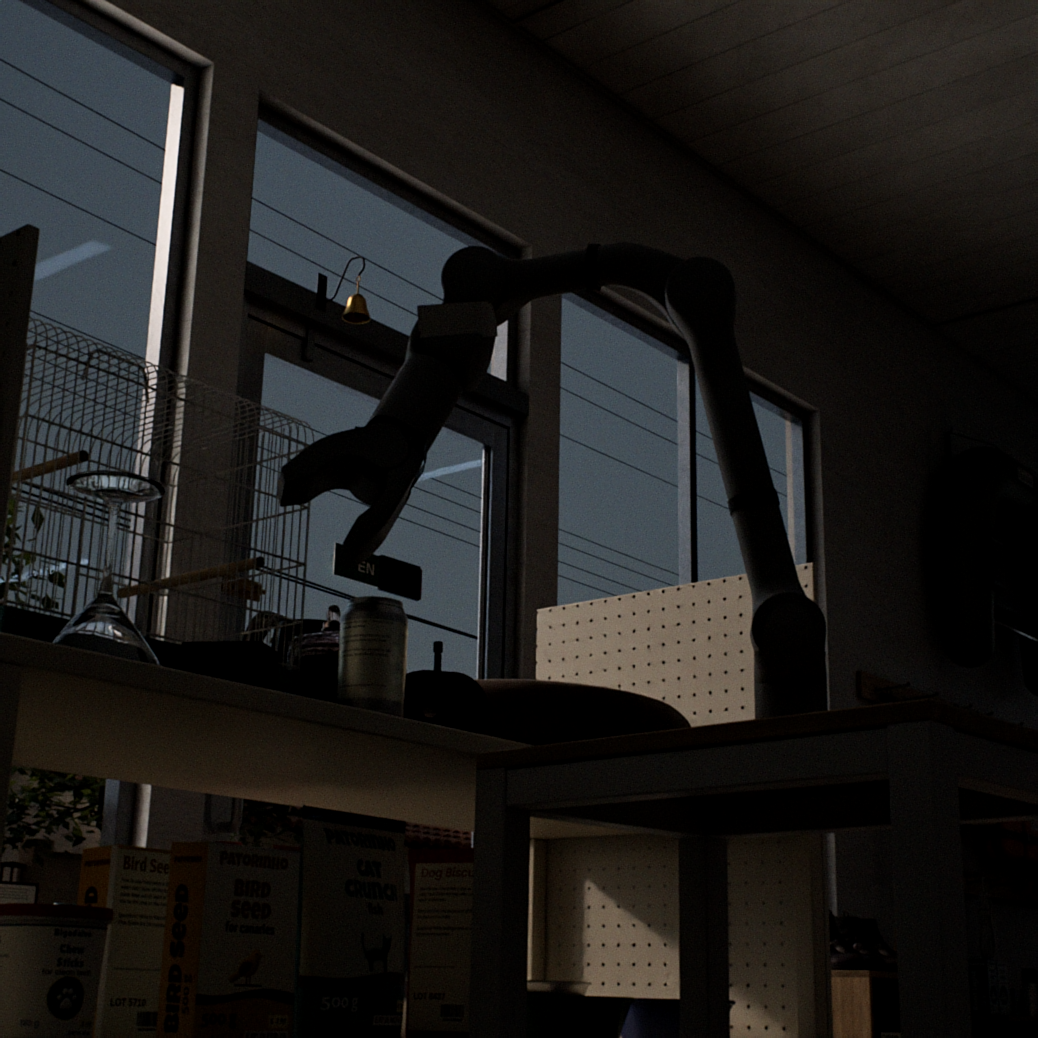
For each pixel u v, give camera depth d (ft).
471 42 15.910
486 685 6.019
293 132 13.946
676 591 7.462
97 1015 4.503
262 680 4.667
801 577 7.051
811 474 20.170
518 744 5.270
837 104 17.776
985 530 21.501
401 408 5.086
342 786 5.906
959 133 18.302
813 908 6.539
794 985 6.609
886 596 20.893
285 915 4.556
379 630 5.052
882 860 19.594
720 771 4.246
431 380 5.142
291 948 4.549
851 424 20.957
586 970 7.280
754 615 4.722
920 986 3.718
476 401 15.166
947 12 16.104
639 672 7.487
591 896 7.359
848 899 18.792
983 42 16.585
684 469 18.071
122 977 4.568
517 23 16.379
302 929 4.769
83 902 4.653
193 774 5.683
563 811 4.936
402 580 13.902
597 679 7.634
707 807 5.462
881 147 18.635
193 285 12.548
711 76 17.300
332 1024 4.697
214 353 12.580
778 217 20.245
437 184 15.108
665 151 18.464
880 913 19.329
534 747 4.709
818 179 19.381
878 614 20.630
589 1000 5.654
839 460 20.519
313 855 4.821
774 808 5.276
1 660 3.842
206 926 4.347
